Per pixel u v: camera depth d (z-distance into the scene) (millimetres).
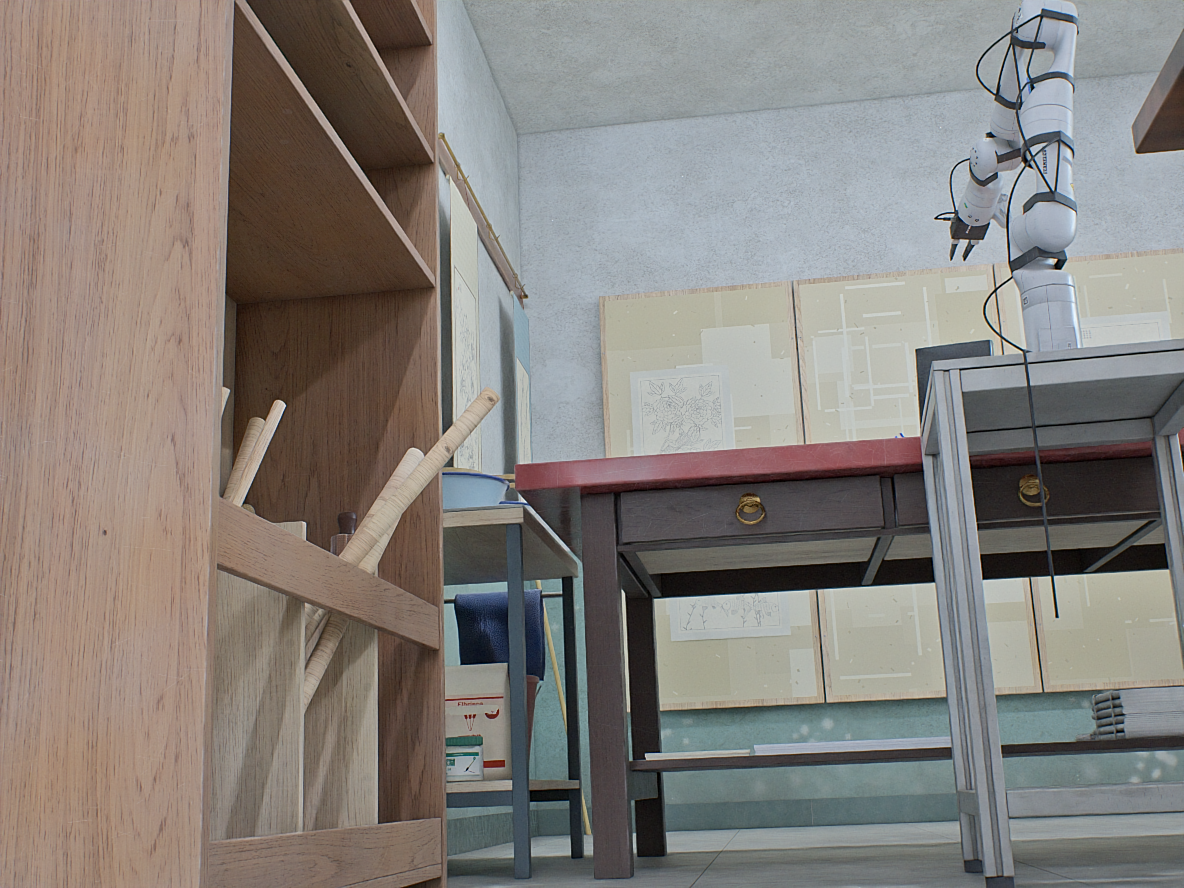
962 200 2868
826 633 5190
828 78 5563
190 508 1352
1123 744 2577
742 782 5153
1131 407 2397
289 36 2042
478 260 4872
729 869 2707
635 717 3402
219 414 1389
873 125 5720
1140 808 1931
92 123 1475
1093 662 5032
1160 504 2454
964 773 2381
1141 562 3341
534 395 5636
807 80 5572
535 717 5317
